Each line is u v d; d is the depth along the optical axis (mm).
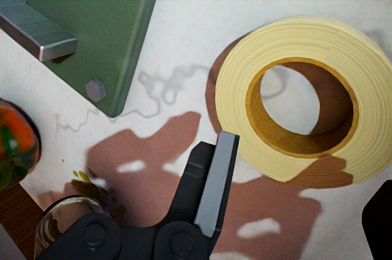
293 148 122
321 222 133
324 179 112
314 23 106
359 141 102
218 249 175
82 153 244
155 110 187
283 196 143
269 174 127
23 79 281
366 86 98
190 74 166
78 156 249
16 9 213
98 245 57
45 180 296
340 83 119
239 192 159
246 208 158
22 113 296
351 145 104
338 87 120
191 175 82
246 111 129
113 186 228
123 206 224
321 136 124
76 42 198
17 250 494
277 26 115
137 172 207
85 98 207
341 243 129
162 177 193
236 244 166
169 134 183
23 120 268
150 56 181
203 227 65
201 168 84
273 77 138
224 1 146
